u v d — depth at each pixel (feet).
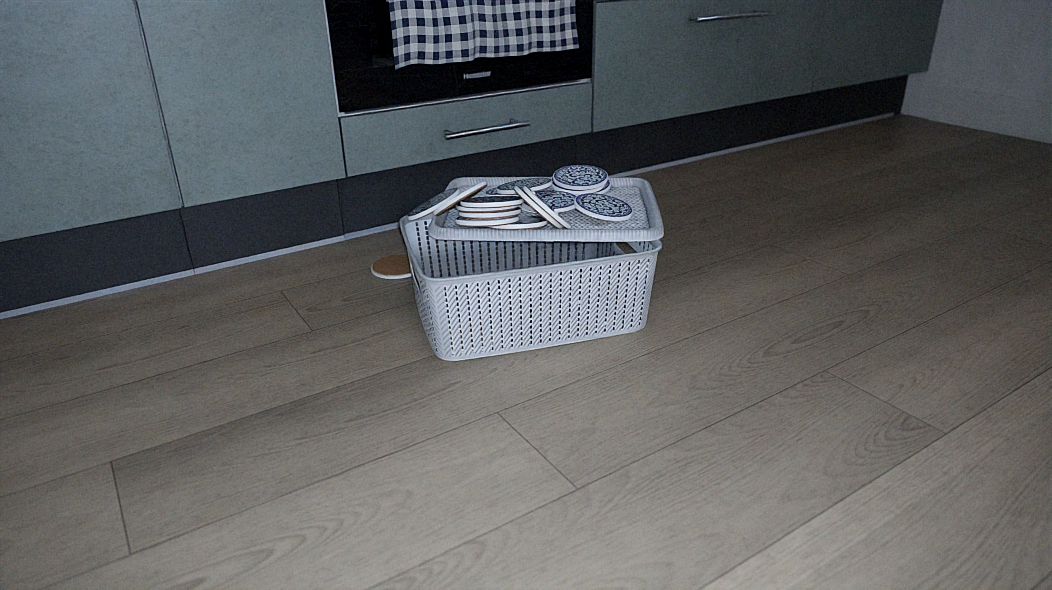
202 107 4.013
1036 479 2.731
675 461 2.860
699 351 3.604
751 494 2.685
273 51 4.111
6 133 3.566
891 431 3.008
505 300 3.461
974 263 4.504
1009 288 4.184
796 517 2.576
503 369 3.481
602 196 4.081
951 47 7.566
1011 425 3.031
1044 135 7.006
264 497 2.706
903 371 3.415
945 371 3.410
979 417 3.084
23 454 2.951
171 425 3.116
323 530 2.553
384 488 2.744
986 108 7.385
